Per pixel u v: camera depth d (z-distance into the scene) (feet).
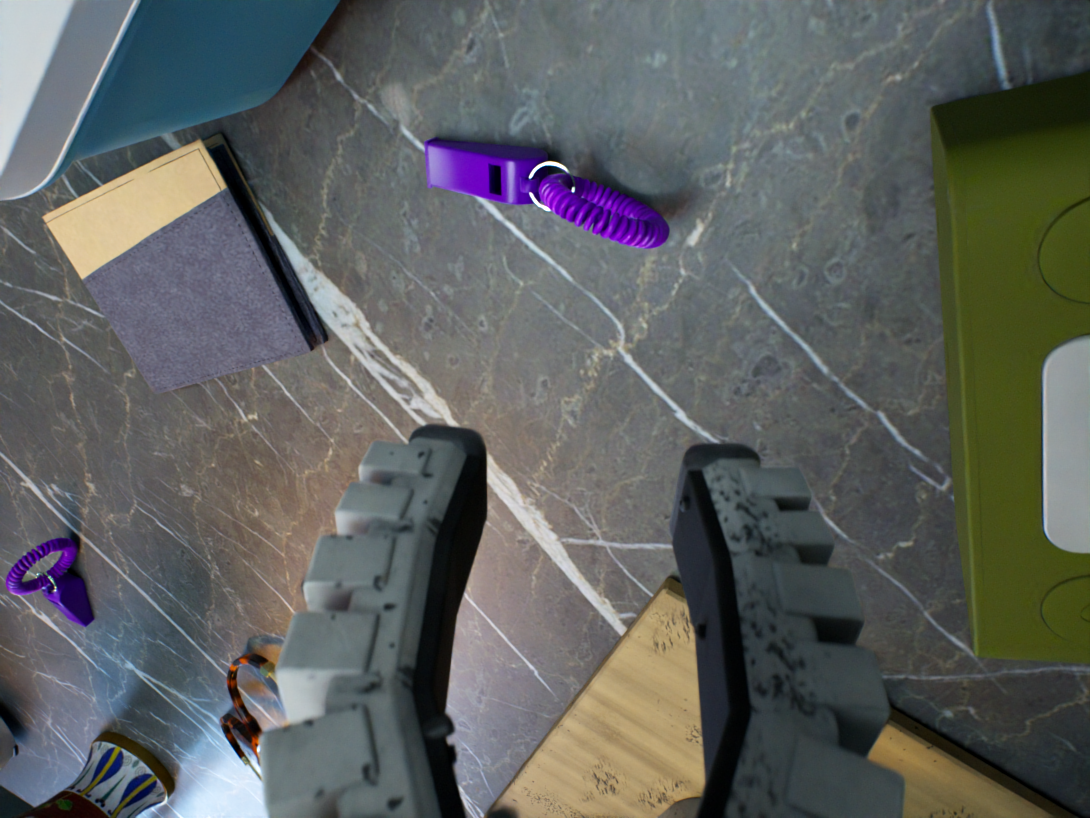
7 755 2.259
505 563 1.233
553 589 1.223
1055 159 0.507
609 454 1.057
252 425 1.283
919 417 0.880
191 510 1.460
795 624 0.345
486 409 1.094
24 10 0.503
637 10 0.777
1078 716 1.000
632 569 1.145
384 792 0.277
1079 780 1.048
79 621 1.762
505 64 0.849
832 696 0.314
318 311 1.114
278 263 1.081
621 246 0.905
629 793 1.352
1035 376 0.571
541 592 1.236
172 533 1.519
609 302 0.946
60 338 1.347
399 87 0.905
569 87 0.838
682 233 0.872
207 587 1.570
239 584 1.524
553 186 0.777
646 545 1.113
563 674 1.315
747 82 0.774
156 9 0.593
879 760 1.108
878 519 0.962
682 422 0.992
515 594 1.260
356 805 0.272
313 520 1.348
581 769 1.367
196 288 1.116
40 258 1.265
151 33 0.615
